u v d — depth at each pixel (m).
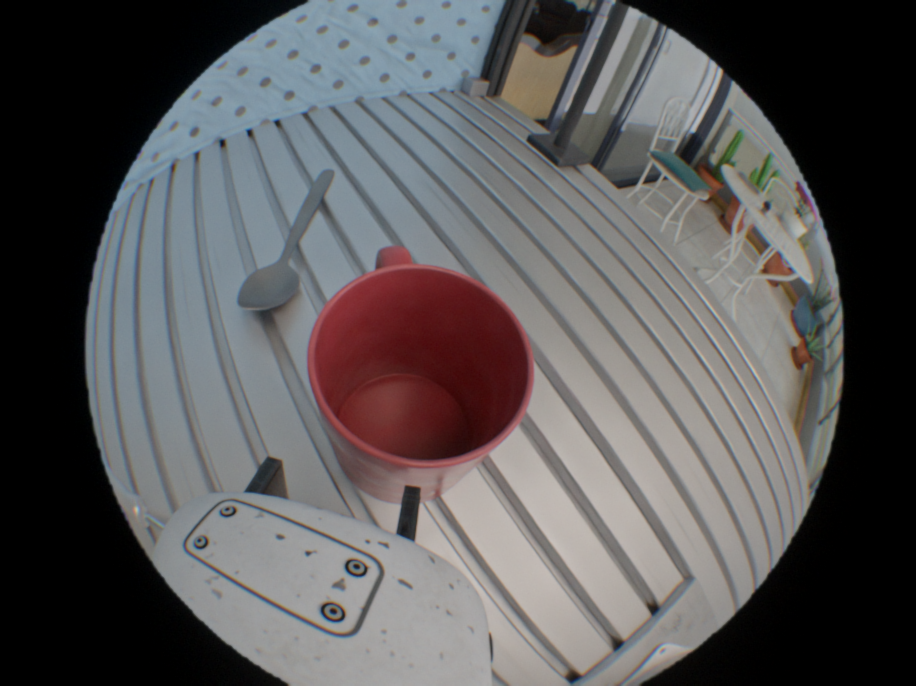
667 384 0.276
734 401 0.287
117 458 0.145
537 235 0.327
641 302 0.317
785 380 1.628
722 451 0.256
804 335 1.925
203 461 0.184
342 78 0.363
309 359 0.121
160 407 0.179
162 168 0.282
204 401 0.191
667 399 0.270
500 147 0.411
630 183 2.110
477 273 0.290
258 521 0.050
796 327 1.957
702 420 0.267
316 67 0.324
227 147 0.318
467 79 0.455
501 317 0.153
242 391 0.203
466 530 0.193
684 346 0.303
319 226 0.279
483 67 0.454
